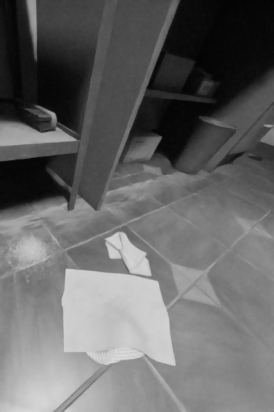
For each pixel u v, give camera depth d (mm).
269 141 1408
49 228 506
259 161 1380
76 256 449
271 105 761
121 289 396
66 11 401
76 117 504
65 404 256
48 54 505
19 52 504
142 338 311
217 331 365
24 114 442
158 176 882
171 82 690
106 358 281
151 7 270
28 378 269
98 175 518
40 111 430
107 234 524
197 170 945
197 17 735
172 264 479
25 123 454
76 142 391
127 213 616
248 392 298
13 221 502
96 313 342
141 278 418
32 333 312
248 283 470
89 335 313
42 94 606
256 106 786
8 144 346
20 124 446
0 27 479
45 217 537
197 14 725
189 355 325
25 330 314
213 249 548
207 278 461
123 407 262
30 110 421
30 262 415
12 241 452
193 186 860
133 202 673
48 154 374
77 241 486
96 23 352
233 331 370
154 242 530
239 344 352
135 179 819
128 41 315
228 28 771
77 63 430
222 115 889
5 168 712
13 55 517
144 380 288
